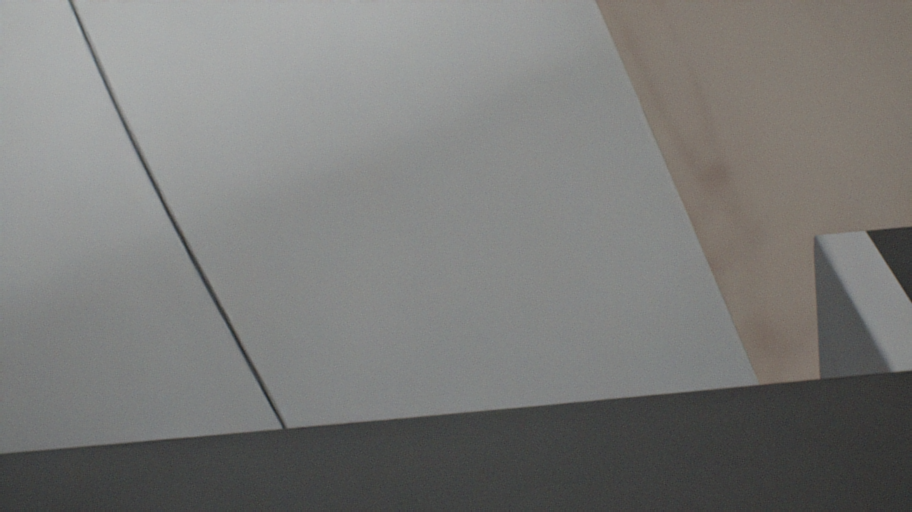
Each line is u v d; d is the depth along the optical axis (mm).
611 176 110
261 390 112
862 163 241
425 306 111
